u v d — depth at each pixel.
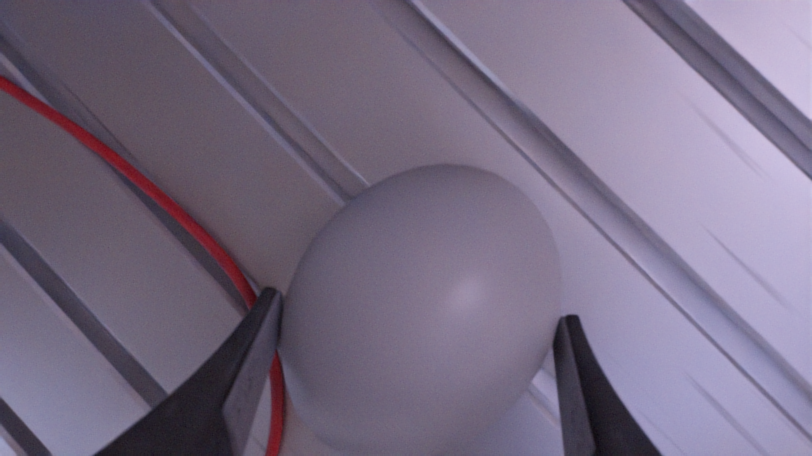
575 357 0.128
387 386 0.118
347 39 0.177
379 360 0.117
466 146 0.174
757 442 0.166
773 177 0.160
